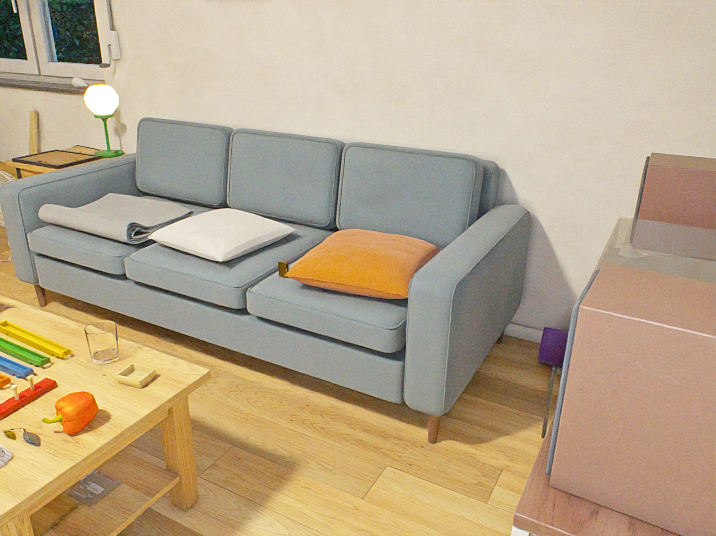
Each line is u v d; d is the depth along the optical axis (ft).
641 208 3.819
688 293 1.963
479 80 7.608
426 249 6.788
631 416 1.902
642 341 1.808
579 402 1.979
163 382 4.925
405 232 7.654
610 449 1.976
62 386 4.856
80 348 5.410
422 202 7.458
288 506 5.520
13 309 6.105
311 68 8.719
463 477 5.894
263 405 6.946
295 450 6.232
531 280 8.147
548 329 7.646
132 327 8.638
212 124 9.048
